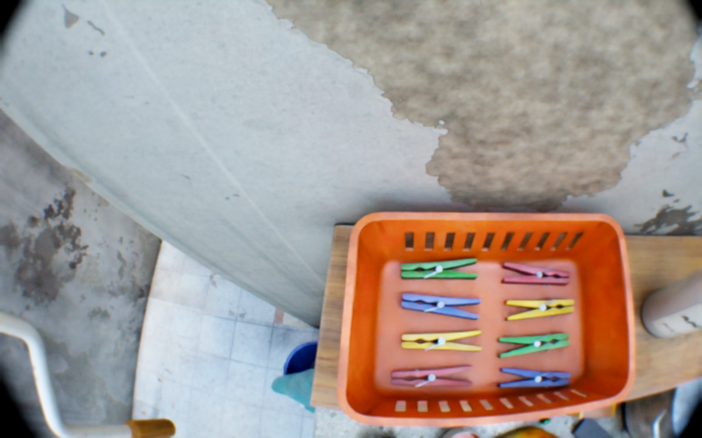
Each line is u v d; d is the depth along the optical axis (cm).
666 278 28.6
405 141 23.9
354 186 30.5
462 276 32.0
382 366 30.6
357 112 21.7
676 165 19.7
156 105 22.2
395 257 34.4
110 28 15.2
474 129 21.6
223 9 14.9
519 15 13.3
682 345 24.6
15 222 86.5
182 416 142.3
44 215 102.6
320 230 40.9
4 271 79.4
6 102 20.6
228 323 162.2
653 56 12.4
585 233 27.9
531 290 31.4
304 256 51.2
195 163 29.6
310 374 100.1
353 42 16.6
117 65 18.2
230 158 28.3
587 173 23.7
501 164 24.7
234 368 151.8
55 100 21.1
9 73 17.0
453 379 29.1
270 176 30.5
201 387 148.8
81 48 16.3
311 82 19.6
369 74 18.6
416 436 59.5
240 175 30.9
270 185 32.0
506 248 31.6
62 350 105.5
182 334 162.1
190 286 173.4
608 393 20.6
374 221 29.3
